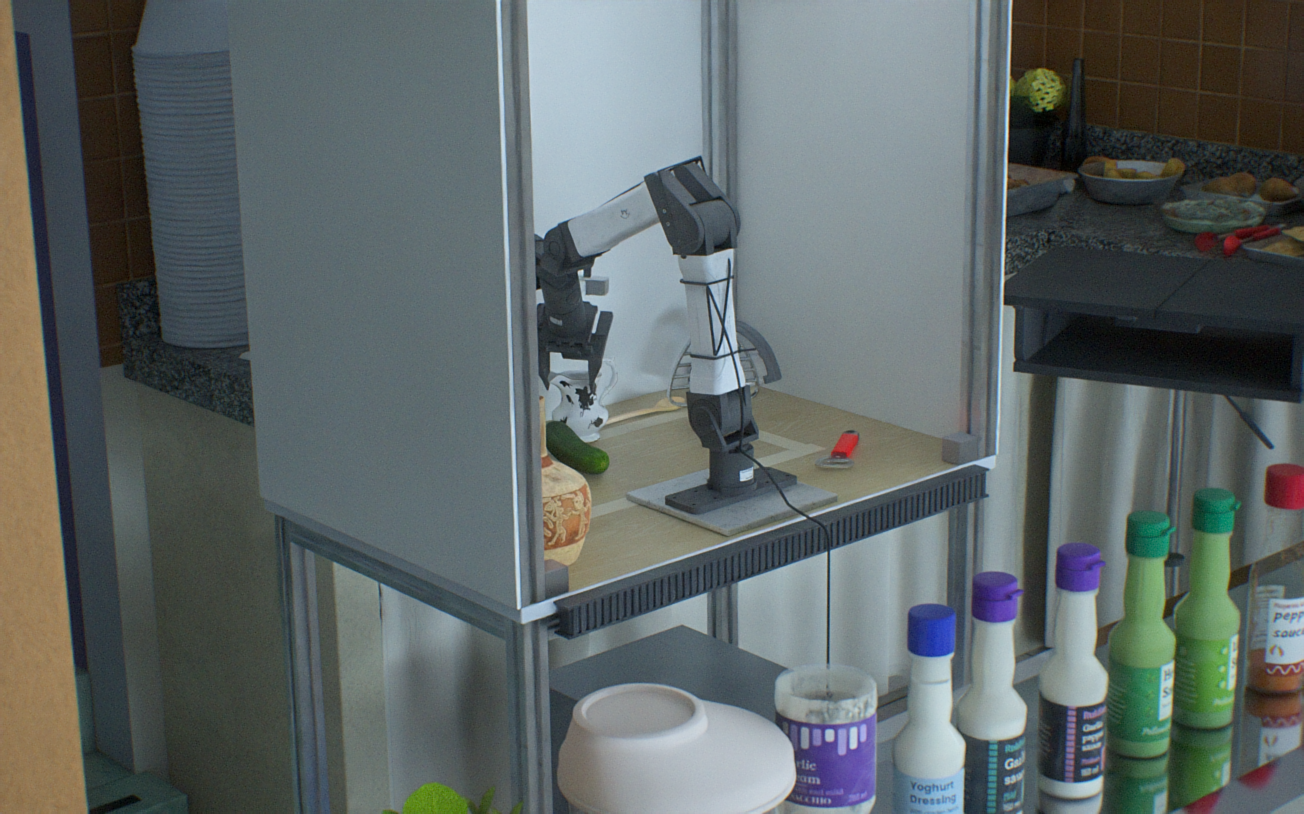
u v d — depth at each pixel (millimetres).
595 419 3487
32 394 1116
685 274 3167
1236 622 1650
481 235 2761
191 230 3774
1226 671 1655
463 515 2911
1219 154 4936
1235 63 4884
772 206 3684
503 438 2811
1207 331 4080
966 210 3318
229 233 3789
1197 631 1646
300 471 3197
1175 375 3817
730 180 3727
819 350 3668
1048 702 1552
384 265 2934
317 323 3085
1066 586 1529
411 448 2971
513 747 2959
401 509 3019
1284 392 3715
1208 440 4498
